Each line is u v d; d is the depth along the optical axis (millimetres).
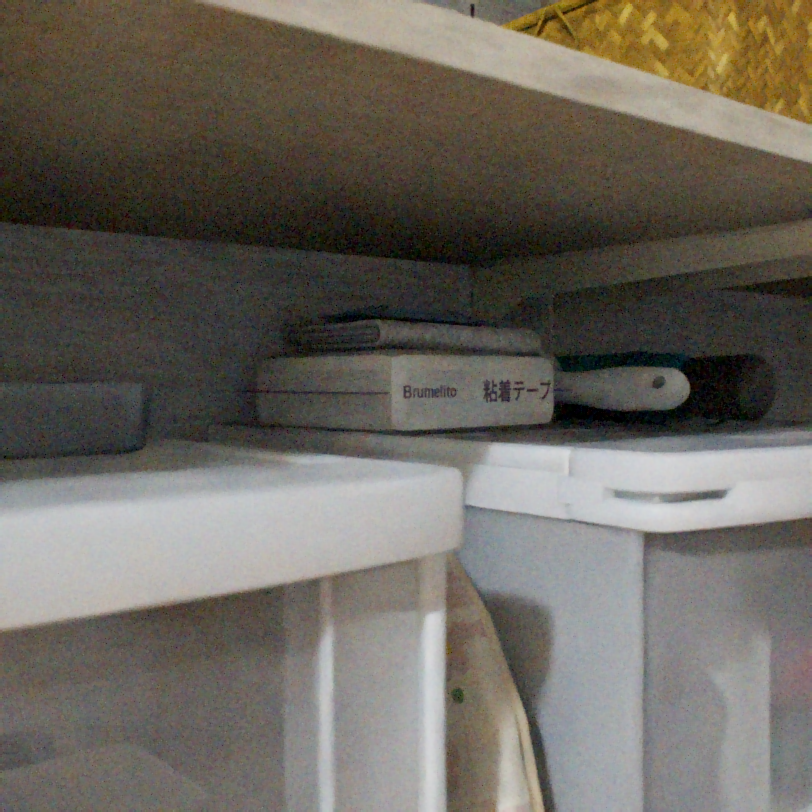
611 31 589
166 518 258
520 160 451
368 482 307
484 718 424
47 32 280
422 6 306
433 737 351
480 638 440
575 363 756
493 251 779
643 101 377
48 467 384
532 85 338
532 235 691
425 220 623
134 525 252
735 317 1176
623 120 380
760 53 546
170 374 713
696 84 542
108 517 248
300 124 385
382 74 321
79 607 244
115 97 346
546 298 955
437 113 369
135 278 695
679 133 401
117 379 688
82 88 335
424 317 623
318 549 292
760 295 1210
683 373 680
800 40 569
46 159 444
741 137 421
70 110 362
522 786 417
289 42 290
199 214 597
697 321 1126
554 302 964
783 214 603
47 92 339
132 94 343
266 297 763
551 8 623
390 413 568
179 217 607
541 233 682
